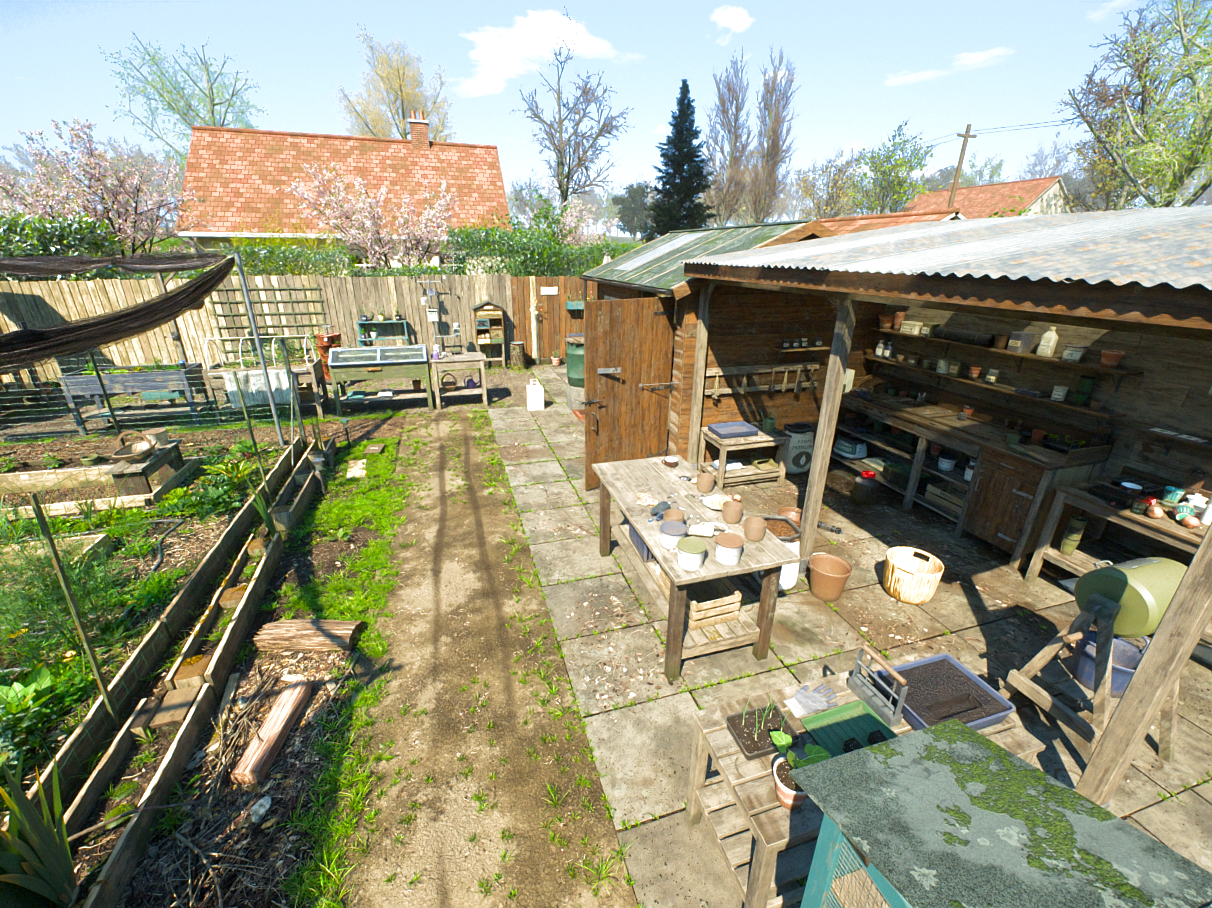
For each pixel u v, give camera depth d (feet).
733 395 18.300
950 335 15.975
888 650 10.538
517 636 10.860
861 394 17.820
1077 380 13.271
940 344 16.475
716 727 6.475
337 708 9.054
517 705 9.204
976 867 2.718
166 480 17.792
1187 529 10.127
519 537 14.606
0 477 16.715
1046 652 8.338
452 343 34.657
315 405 26.798
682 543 8.854
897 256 9.868
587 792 7.724
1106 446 12.564
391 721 8.849
